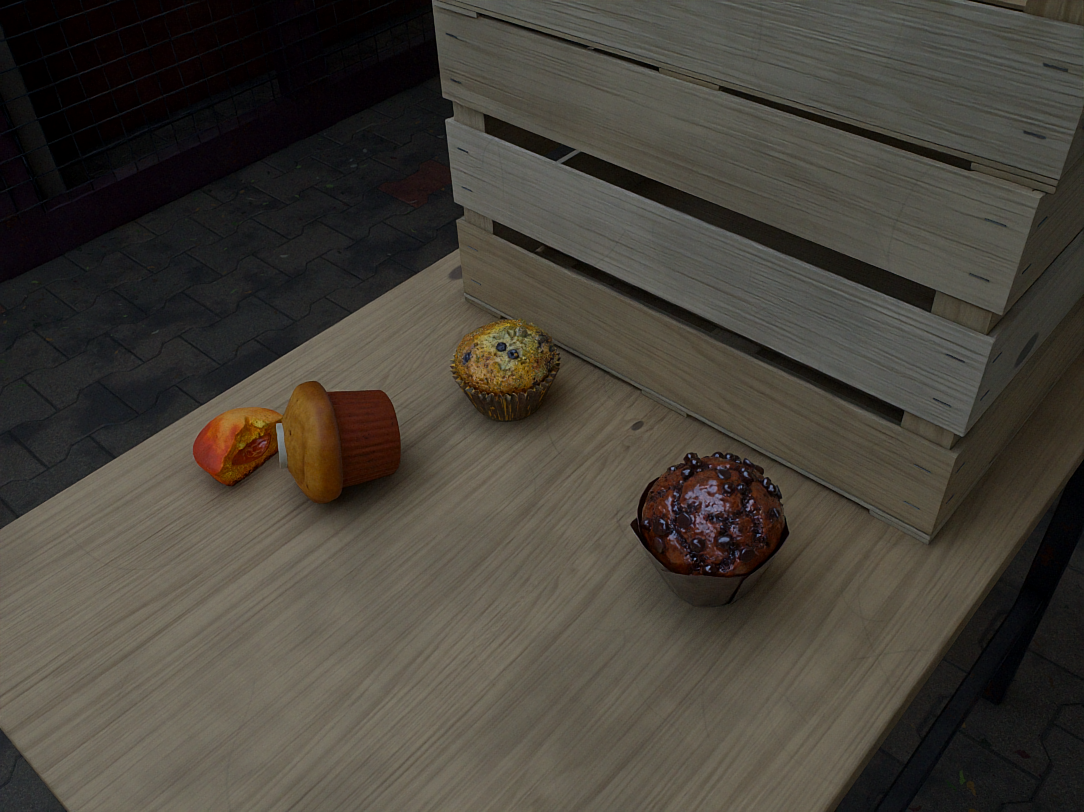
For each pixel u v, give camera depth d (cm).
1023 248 48.2
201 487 68.6
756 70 53.4
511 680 56.6
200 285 241.9
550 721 54.7
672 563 56.0
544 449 70.0
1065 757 146.0
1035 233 48.6
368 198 268.5
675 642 58.0
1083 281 63.7
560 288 73.7
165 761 53.8
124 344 226.2
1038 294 55.2
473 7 64.3
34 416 209.5
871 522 64.0
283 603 61.2
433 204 265.0
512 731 54.3
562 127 64.9
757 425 67.2
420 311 82.2
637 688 55.9
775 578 61.1
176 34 299.7
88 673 58.0
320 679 57.2
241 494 68.0
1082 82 43.3
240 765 53.5
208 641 59.3
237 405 74.6
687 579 55.4
